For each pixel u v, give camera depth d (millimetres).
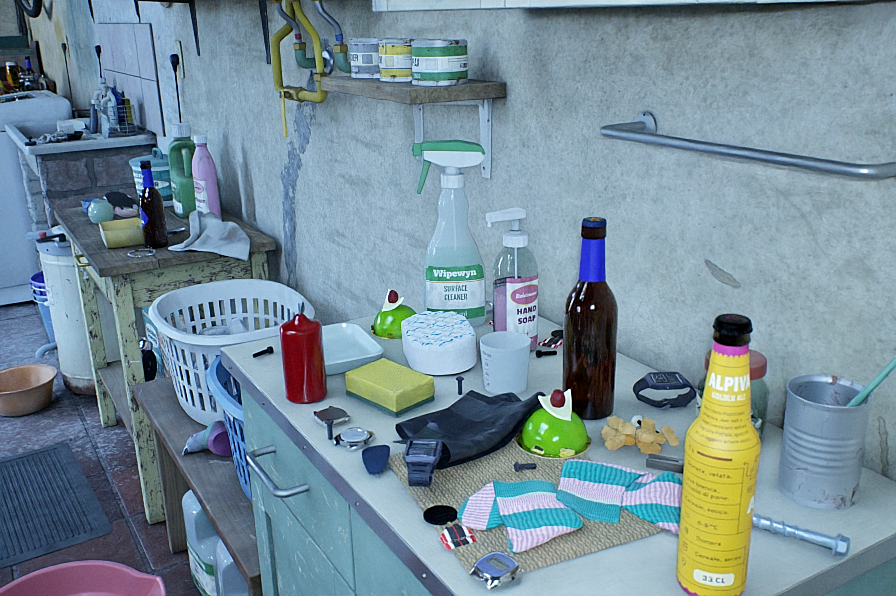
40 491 2551
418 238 1630
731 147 849
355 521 917
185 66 2842
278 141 2200
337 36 1611
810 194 872
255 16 2178
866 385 856
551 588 696
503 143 1328
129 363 2226
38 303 3602
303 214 2141
